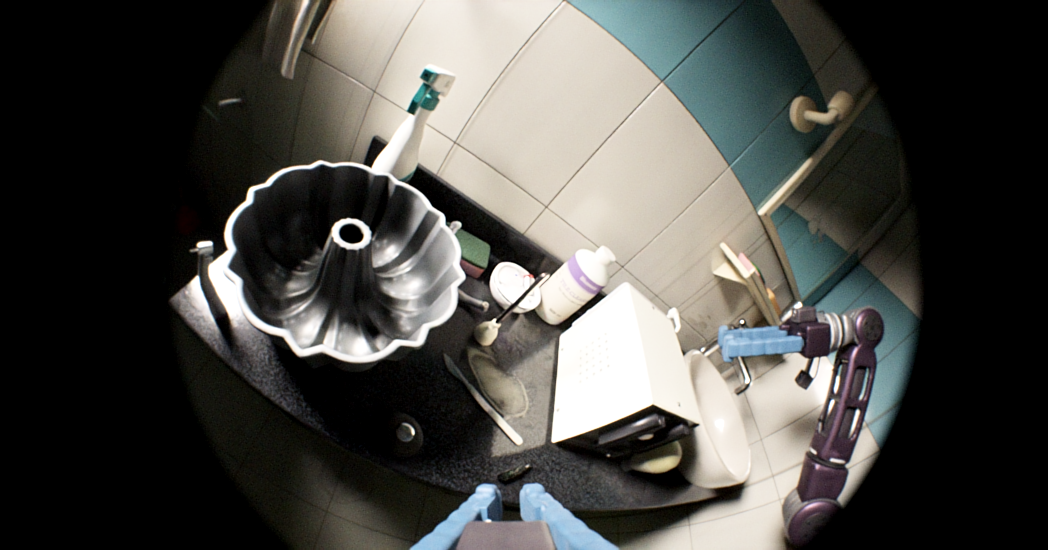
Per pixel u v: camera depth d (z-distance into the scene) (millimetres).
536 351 419
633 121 363
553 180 434
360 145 399
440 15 269
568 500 255
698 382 623
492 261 500
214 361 368
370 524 434
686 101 329
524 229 492
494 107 366
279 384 147
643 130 369
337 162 417
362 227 225
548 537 55
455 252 301
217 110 287
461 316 368
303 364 177
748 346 275
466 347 338
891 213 325
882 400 236
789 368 539
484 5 263
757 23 216
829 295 509
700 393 619
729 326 558
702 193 419
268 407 448
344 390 195
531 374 379
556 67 324
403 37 286
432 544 74
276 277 194
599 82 332
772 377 577
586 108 359
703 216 444
